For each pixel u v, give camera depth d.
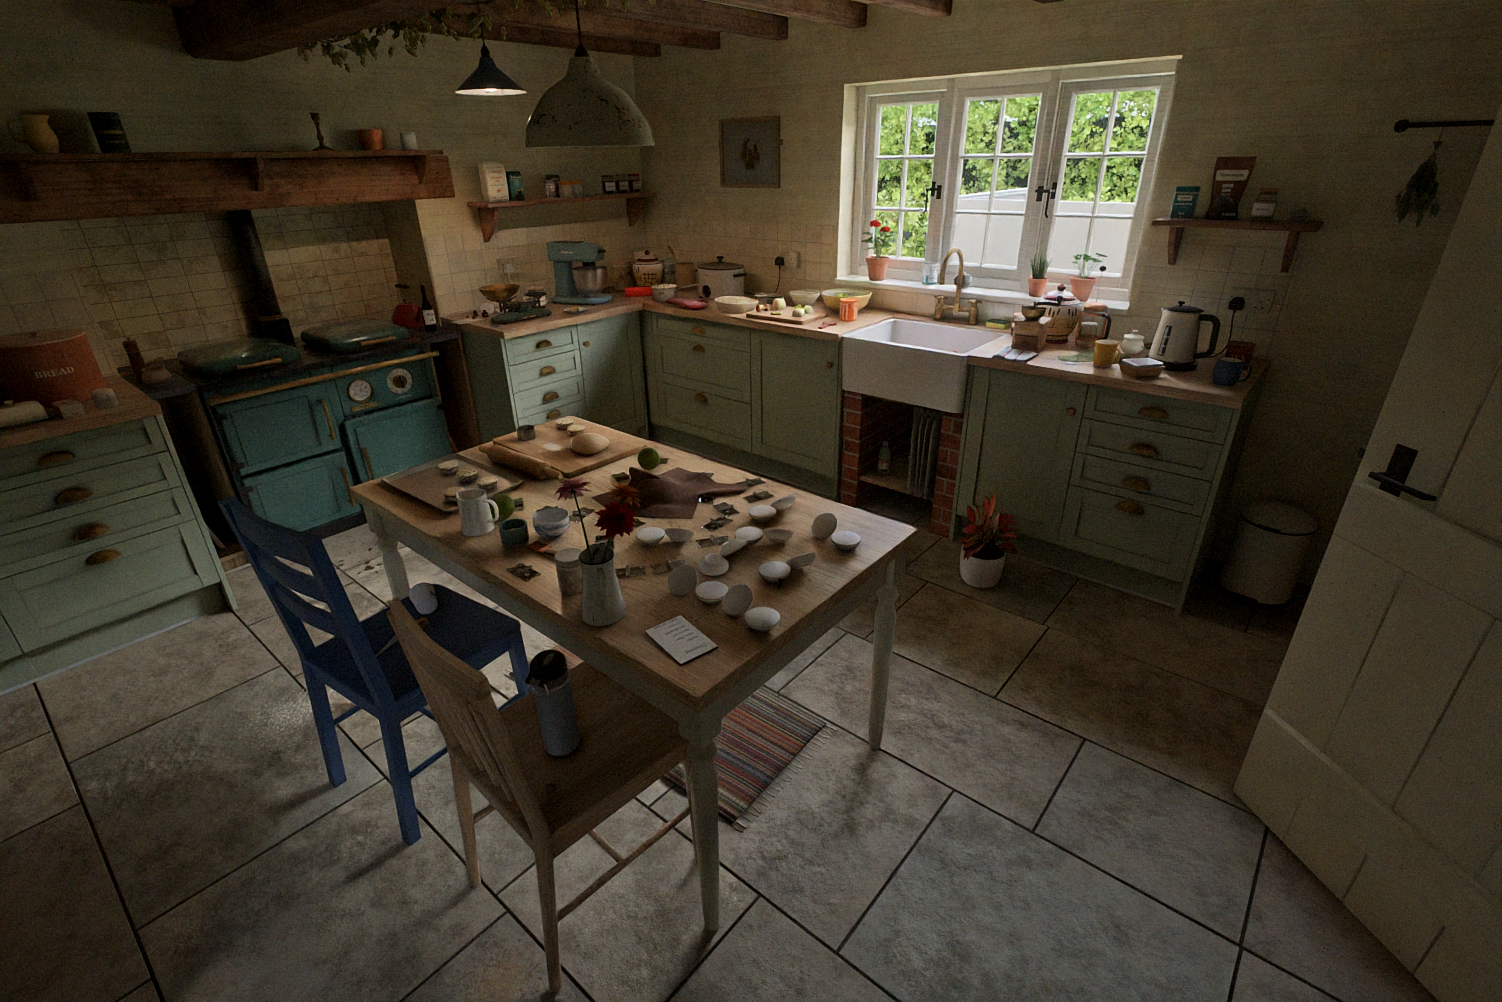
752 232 4.208
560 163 4.178
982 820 1.975
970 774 2.121
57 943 1.710
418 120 3.528
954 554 3.276
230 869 1.881
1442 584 1.426
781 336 3.613
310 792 2.106
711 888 1.627
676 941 1.687
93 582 2.589
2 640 2.437
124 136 2.655
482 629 2.055
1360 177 2.463
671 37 3.662
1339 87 2.421
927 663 2.583
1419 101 2.313
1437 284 1.406
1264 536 2.744
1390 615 1.553
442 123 3.618
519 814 1.473
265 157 3.100
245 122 3.015
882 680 2.083
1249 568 2.819
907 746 2.226
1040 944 1.665
